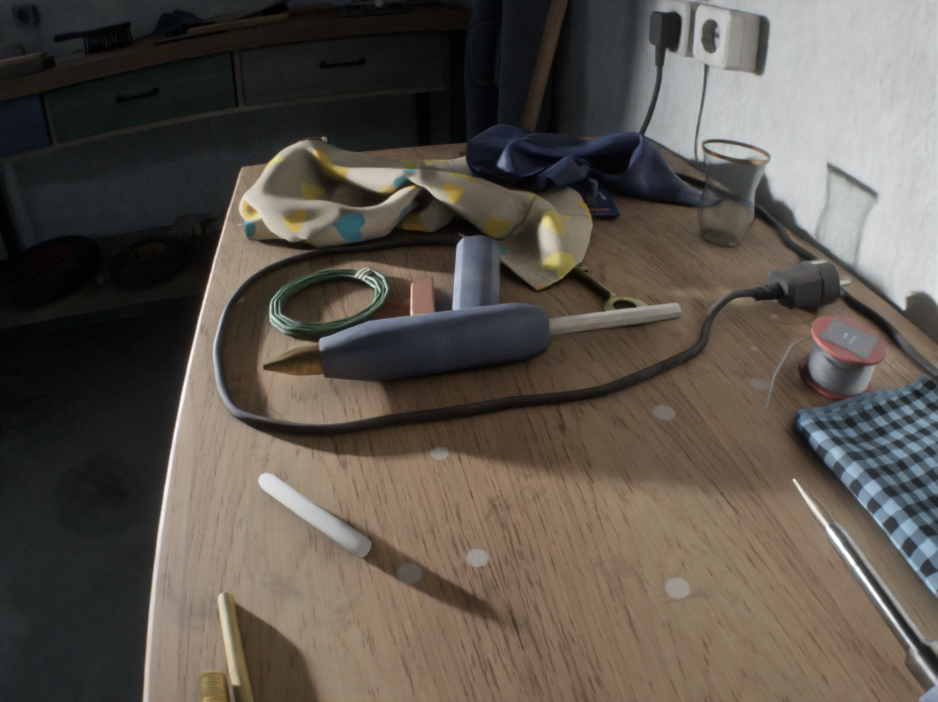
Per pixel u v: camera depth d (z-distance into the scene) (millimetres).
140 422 1471
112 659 925
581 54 994
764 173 605
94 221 1989
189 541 268
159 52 1213
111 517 1207
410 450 322
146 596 1050
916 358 380
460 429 335
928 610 222
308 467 311
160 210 2045
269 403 352
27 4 1476
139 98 1294
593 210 571
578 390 352
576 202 564
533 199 501
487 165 667
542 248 491
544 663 223
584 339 406
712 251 520
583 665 221
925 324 422
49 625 961
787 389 360
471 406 342
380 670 220
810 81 501
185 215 2053
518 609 244
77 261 1664
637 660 221
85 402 1532
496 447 324
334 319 427
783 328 418
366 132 2087
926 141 387
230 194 2087
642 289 461
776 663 213
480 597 249
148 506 1242
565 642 230
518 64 1025
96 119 1287
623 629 234
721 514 282
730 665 215
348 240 509
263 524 279
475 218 511
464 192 507
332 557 265
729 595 244
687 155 747
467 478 305
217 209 2105
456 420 341
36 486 1261
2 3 1482
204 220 2069
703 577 253
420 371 363
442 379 371
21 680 860
